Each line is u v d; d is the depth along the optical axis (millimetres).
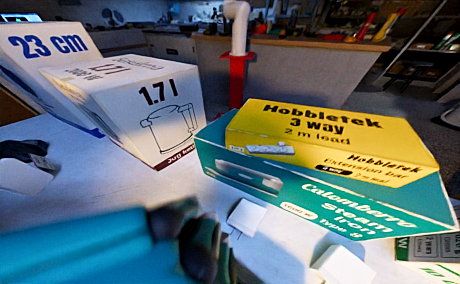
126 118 224
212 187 320
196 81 280
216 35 1517
